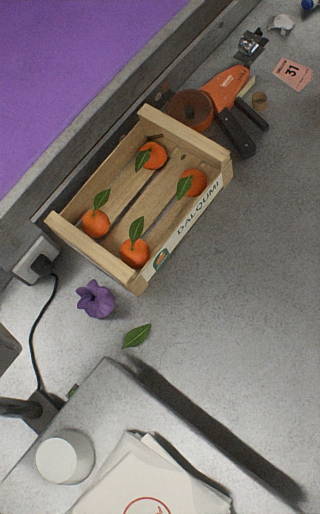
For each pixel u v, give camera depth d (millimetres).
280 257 920
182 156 1016
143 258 912
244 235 946
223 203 974
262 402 840
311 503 770
